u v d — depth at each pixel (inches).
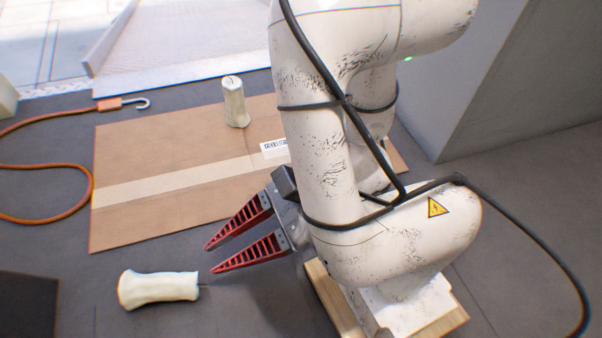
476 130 25.76
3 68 71.35
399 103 30.67
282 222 18.49
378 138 15.88
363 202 12.34
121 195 25.53
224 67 35.44
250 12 59.25
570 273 12.00
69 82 69.07
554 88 24.66
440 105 25.31
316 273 21.62
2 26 81.10
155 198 25.43
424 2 9.17
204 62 35.90
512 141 29.50
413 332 16.86
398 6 8.96
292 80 9.11
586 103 28.40
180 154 28.13
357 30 8.80
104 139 28.96
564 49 21.24
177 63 35.85
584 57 22.73
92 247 22.93
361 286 11.63
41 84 68.48
